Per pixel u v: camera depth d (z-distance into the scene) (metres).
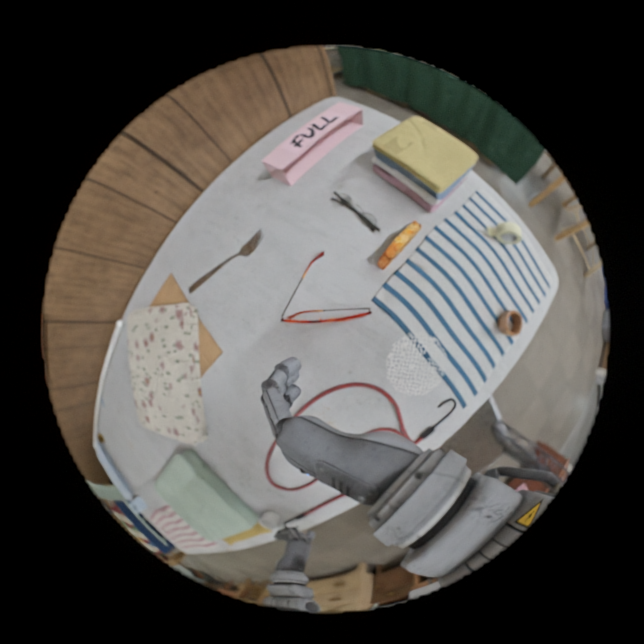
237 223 0.392
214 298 0.398
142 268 0.431
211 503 0.356
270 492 0.386
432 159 0.251
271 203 0.381
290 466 0.378
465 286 0.329
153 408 0.374
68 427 0.312
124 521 0.513
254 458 0.389
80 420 0.417
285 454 0.131
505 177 0.919
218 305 0.397
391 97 0.926
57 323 0.216
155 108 0.116
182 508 0.376
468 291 0.328
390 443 0.102
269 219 0.381
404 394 0.347
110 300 0.388
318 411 0.369
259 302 0.384
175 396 0.361
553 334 0.893
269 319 0.381
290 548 0.245
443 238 0.333
